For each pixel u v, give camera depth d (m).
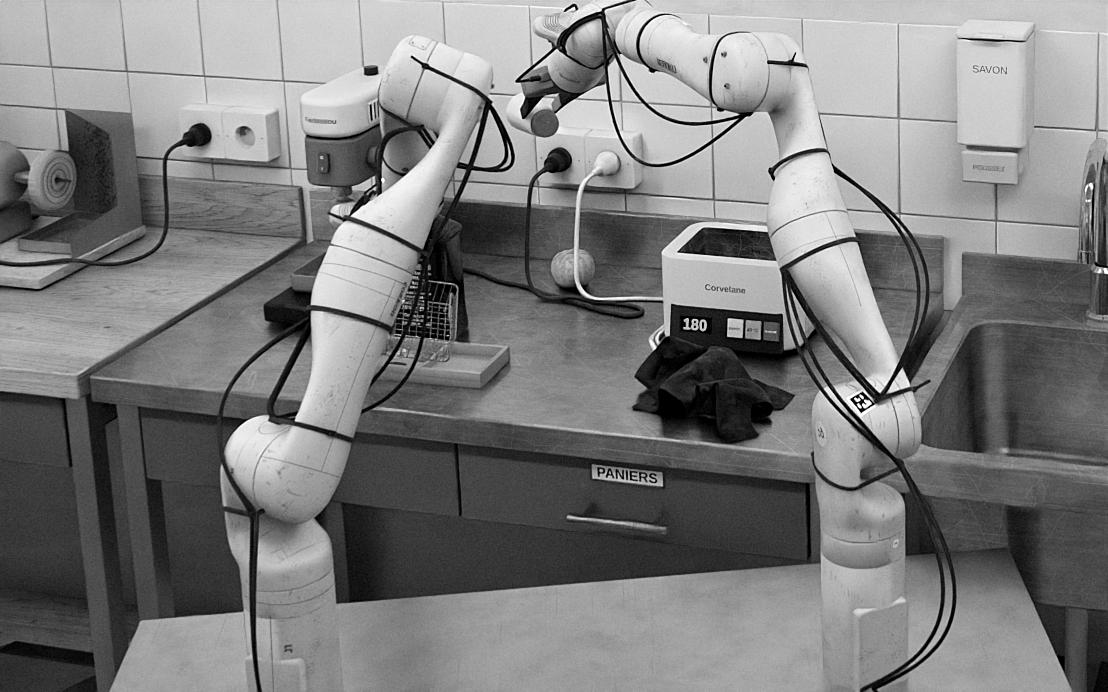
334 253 1.916
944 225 2.869
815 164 2.068
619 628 2.120
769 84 2.098
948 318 2.776
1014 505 2.342
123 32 3.191
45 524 3.467
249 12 3.114
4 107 3.287
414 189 1.938
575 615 2.148
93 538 2.707
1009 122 2.709
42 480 3.447
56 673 3.180
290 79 3.121
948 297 2.892
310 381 1.872
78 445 2.678
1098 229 2.744
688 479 2.423
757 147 2.923
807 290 2.018
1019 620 2.126
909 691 1.990
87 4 3.195
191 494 3.363
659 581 2.221
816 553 2.399
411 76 1.955
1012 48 2.684
